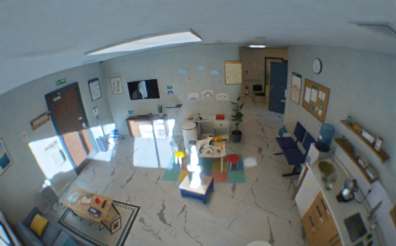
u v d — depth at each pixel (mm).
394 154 531
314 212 1412
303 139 2958
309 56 2441
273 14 656
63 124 2863
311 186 1698
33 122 1865
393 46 266
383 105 762
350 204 961
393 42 222
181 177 3153
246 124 5119
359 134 1120
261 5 530
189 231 1986
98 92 4185
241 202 2412
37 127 2071
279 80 5243
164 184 2990
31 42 345
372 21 219
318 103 2322
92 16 428
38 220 1184
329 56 1780
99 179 3079
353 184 978
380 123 821
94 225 1921
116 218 2150
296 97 3281
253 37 2108
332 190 1271
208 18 848
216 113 4383
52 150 2457
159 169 3433
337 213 961
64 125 2895
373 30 269
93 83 3934
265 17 752
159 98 4433
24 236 647
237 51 3627
